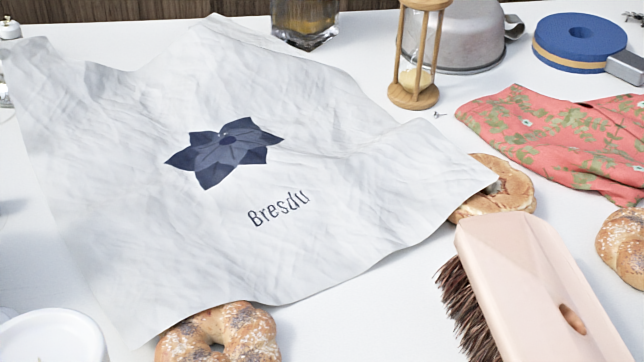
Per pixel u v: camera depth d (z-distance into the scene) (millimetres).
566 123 753
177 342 521
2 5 998
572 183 687
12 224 649
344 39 904
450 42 829
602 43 853
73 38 892
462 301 555
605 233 623
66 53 866
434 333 566
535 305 481
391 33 917
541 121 763
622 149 722
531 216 569
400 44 780
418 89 776
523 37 913
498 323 494
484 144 747
